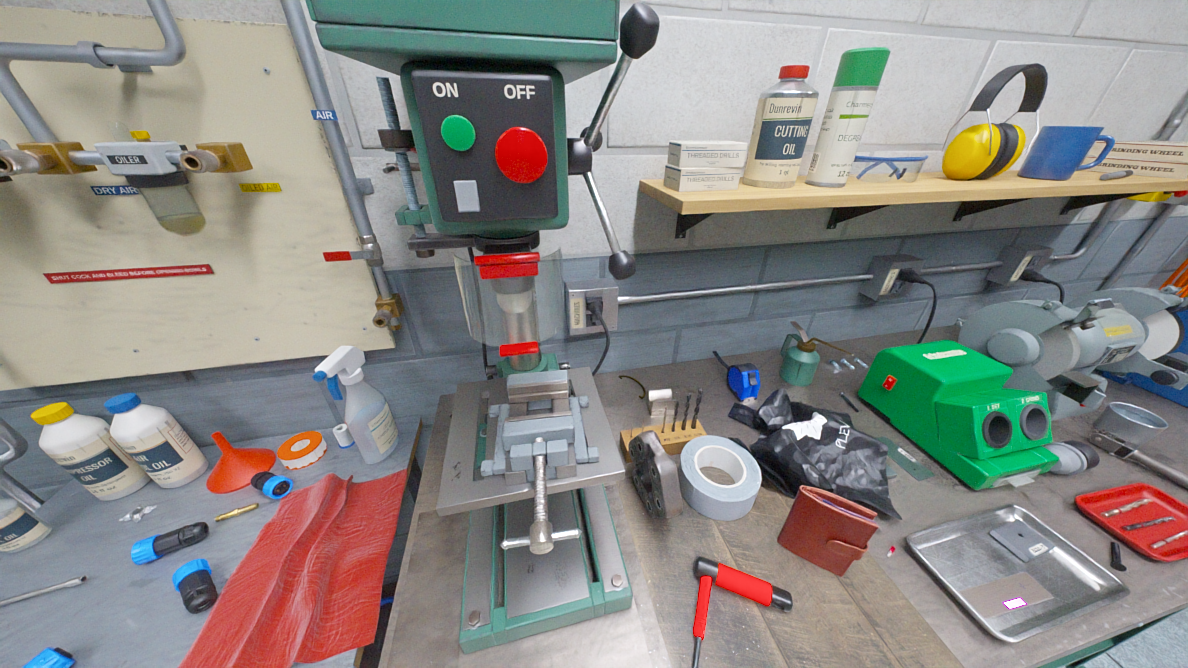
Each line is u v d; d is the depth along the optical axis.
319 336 0.668
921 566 0.519
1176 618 1.231
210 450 0.738
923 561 0.514
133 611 0.502
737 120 0.680
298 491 0.659
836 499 0.471
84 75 0.444
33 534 0.573
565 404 0.467
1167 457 0.695
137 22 0.433
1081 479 0.649
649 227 0.746
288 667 0.449
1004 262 1.021
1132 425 0.703
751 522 0.570
